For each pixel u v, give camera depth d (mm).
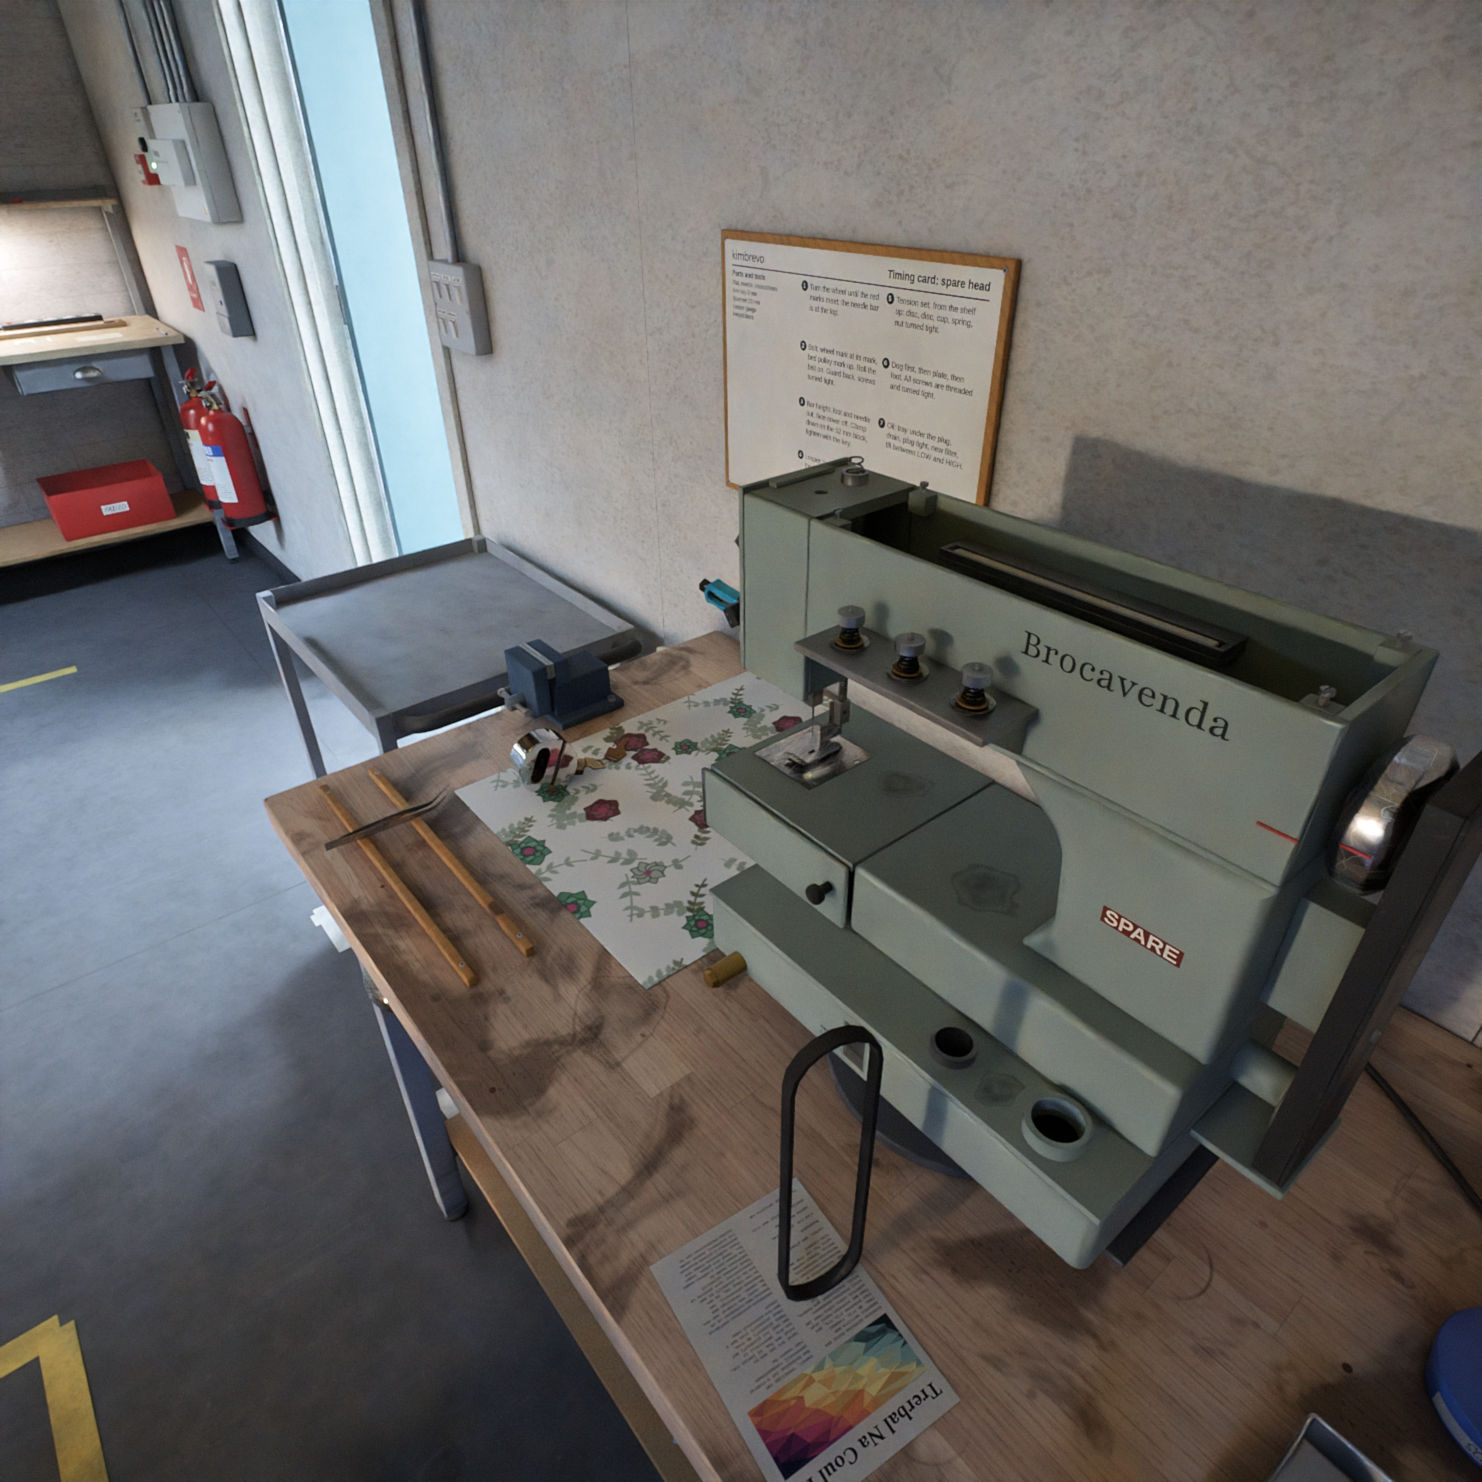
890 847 710
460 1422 1342
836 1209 699
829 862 705
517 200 1511
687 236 1229
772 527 675
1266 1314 634
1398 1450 568
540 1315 1461
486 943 931
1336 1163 724
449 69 1529
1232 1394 594
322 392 2676
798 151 1040
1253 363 760
